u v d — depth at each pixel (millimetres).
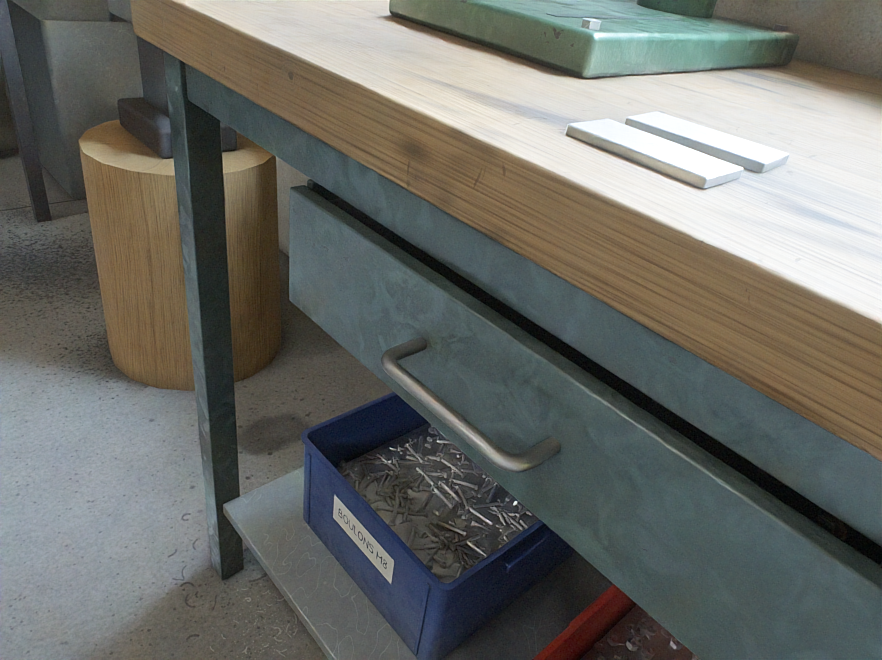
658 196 305
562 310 367
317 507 922
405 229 453
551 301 371
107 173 1209
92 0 2349
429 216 430
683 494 319
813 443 282
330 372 1581
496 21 564
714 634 329
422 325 441
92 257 1875
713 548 315
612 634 795
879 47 778
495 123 373
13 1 2039
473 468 1005
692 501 316
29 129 1867
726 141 388
